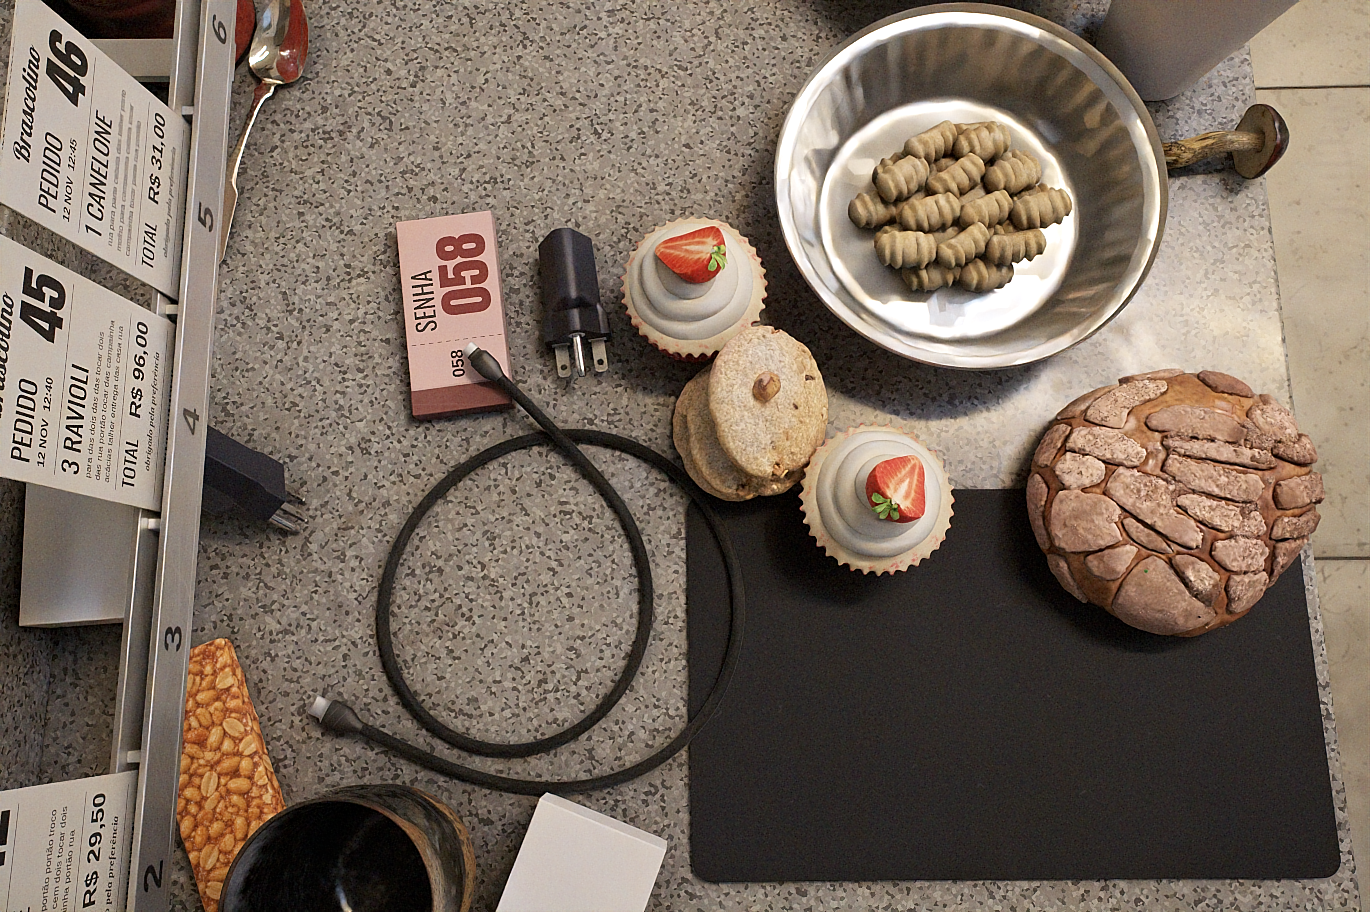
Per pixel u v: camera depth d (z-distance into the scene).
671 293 0.499
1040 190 0.546
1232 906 0.499
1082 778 0.507
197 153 0.453
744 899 0.500
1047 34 0.541
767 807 0.505
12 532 0.492
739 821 0.504
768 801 0.506
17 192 0.360
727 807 0.505
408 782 0.511
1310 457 0.497
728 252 0.500
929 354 0.510
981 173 0.538
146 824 0.403
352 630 0.525
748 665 0.518
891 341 0.511
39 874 0.358
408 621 0.526
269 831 0.417
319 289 0.559
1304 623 0.521
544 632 0.524
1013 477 0.538
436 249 0.550
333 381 0.549
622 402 0.547
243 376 0.550
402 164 0.572
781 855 0.501
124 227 0.414
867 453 0.481
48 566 0.492
